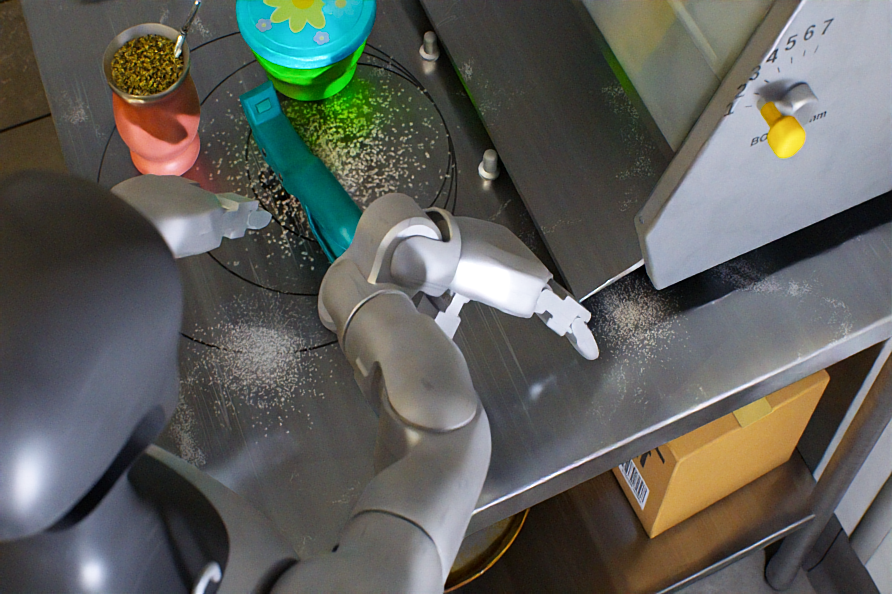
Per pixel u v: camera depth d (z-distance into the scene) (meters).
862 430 1.457
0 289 0.449
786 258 1.123
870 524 1.653
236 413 1.021
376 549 0.635
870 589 1.705
